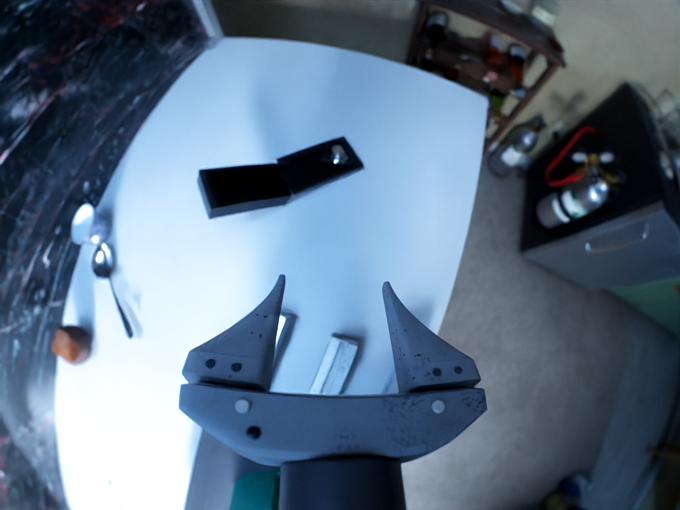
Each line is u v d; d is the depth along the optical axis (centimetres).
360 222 39.1
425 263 38.0
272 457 6.6
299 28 95.2
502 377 108.3
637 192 45.4
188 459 31.1
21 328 22.7
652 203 39.6
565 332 112.0
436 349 11.9
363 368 35.1
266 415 7.7
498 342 111.9
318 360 35.2
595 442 94.5
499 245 121.5
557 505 76.2
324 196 39.9
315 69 45.7
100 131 33.2
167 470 30.1
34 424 21.6
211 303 36.6
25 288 23.9
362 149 41.6
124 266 37.5
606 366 106.2
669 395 92.7
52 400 29.5
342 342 32.6
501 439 101.1
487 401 106.0
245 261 37.9
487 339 112.3
